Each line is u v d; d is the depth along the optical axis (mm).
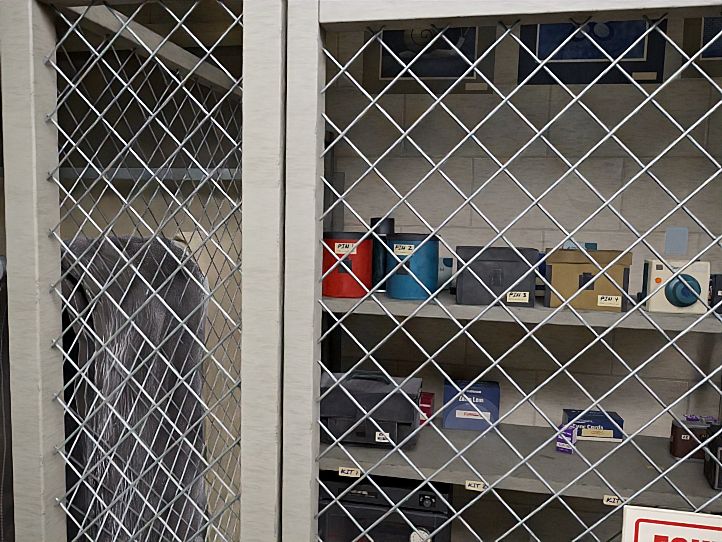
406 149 1781
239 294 1267
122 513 851
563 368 545
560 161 1697
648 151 1649
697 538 528
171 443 968
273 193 570
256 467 597
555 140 1695
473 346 1789
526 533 1803
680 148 1633
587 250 1355
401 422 1463
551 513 1784
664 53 1620
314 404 591
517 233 1737
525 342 1758
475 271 1359
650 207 1660
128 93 1658
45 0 612
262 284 580
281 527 615
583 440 1597
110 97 1670
